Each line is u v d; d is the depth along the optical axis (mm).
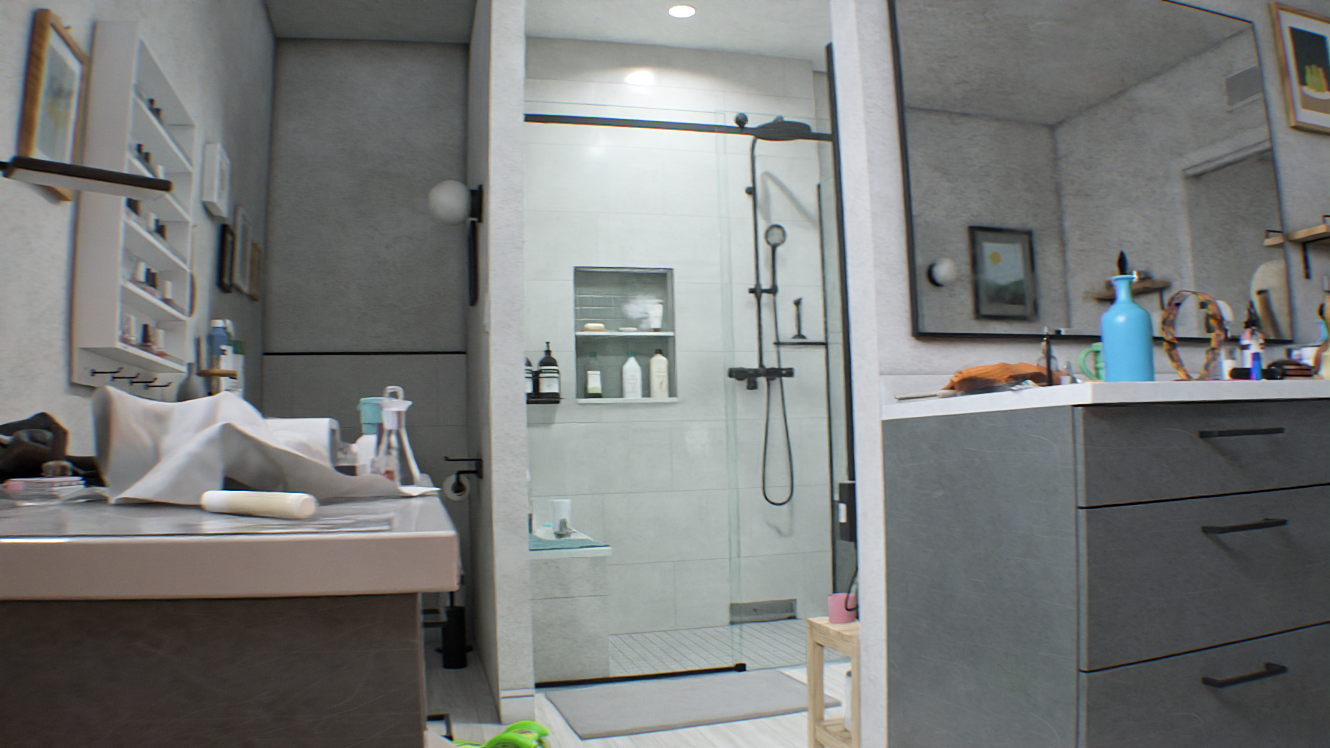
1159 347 2117
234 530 452
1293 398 1414
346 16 3685
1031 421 1413
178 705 423
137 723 417
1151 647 1309
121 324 1719
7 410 1273
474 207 3008
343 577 441
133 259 1777
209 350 2540
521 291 2730
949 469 1646
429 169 3963
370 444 1286
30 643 406
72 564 406
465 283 3971
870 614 1938
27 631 406
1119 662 1291
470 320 3675
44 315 1421
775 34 4065
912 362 1930
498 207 2729
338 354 3799
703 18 3891
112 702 414
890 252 1936
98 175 966
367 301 3857
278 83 3812
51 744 404
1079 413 1304
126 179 991
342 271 3837
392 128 3932
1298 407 1429
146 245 1830
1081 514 1297
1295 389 1397
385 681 451
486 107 2908
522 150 2760
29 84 1298
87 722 410
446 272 3953
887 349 1917
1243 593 1368
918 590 1748
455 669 3312
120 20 1738
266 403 3710
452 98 4011
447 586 454
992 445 1516
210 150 2593
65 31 1386
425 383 3890
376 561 445
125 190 1012
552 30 3960
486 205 2850
